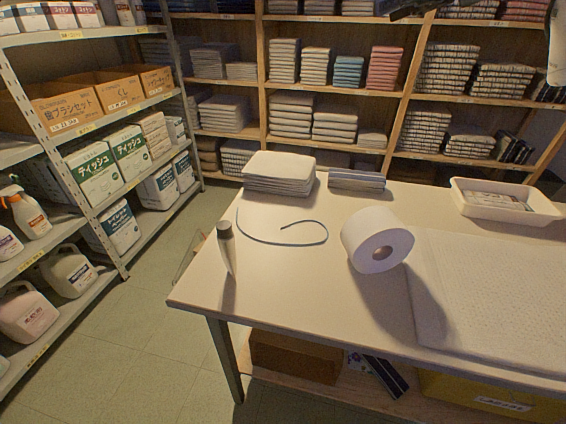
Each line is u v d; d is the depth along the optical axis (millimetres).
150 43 1712
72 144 1222
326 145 1830
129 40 1700
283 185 795
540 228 715
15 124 1004
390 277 571
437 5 434
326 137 1843
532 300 524
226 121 1922
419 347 451
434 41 1551
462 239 663
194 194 2226
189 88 2081
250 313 497
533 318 492
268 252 625
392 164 1952
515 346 448
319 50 1516
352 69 1539
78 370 1124
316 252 628
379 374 899
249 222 713
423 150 1739
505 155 1628
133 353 1184
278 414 1013
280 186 804
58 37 963
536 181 1817
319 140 1869
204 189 2269
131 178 1440
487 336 462
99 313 1337
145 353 1185
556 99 1402
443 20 1288
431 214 756
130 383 1088
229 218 725
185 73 1801
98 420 988
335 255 621
